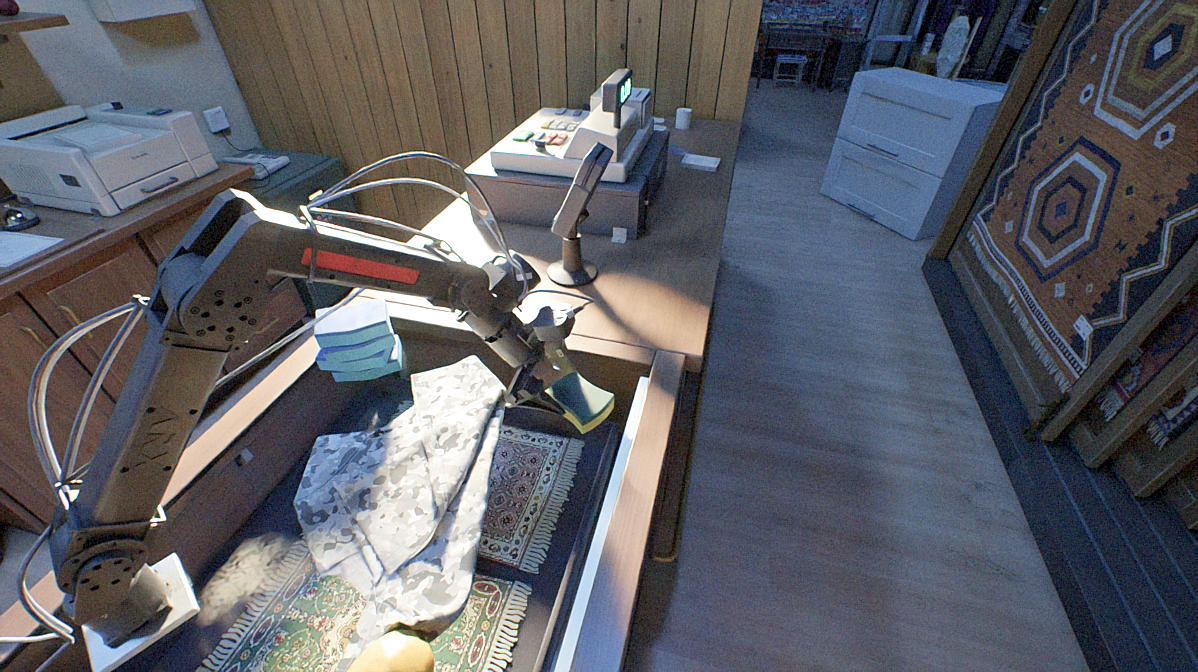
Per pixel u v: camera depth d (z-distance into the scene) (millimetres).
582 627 522
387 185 2422
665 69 1797
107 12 1743
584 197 886
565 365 784
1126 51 1636
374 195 2486
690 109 1753
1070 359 1647
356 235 517
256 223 408
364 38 2012
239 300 425
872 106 2995
